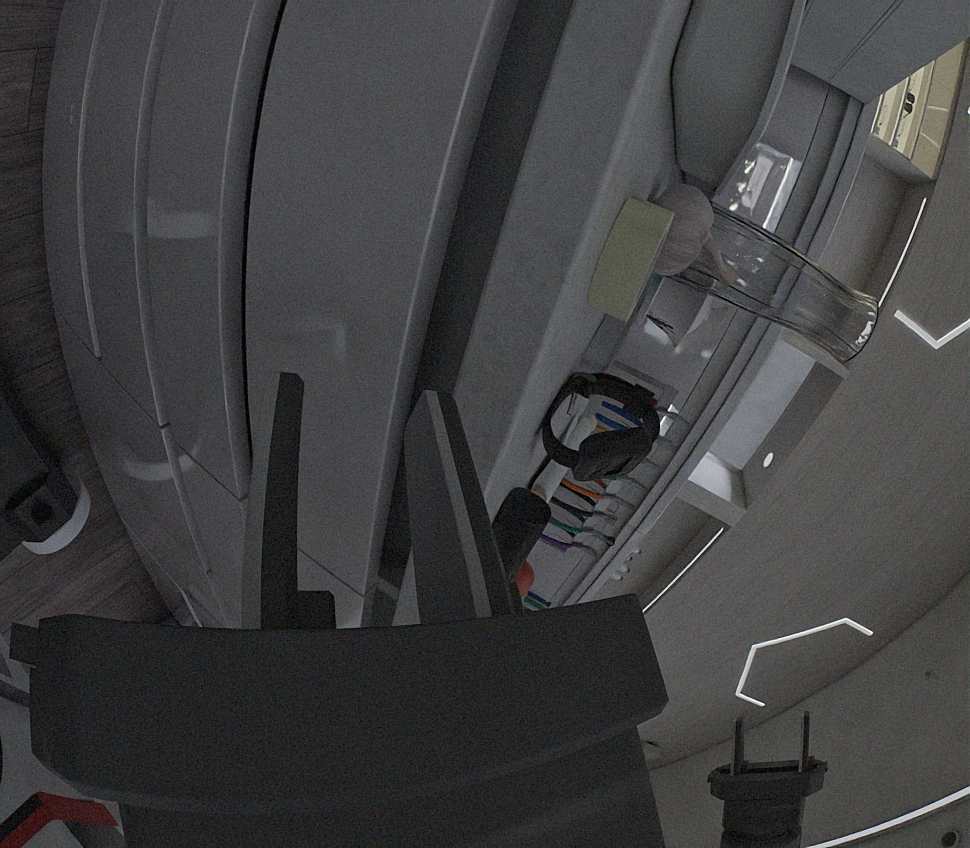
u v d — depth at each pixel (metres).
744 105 0.100
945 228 1.065
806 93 0.330
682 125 0.153
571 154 0.109
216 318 0.226
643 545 3.160
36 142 0.328
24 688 0.239
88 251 0.305
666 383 0.617
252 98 0.159
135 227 0.239
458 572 0.078
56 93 0.245
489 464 0.176
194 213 0.197
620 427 0.597
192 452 0.333
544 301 0.135
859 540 1.937
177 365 0.279
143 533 0.675
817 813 1.530
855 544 1.960
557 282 0.130
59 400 0.610
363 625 0.324
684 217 0.193
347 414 0.204
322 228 0.162
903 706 1.498
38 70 0.244
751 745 2.825
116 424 0.455
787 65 0.078
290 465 0.075
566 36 0.090
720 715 3.121
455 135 0.122
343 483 0.232
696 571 2.611
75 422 0.666
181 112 0.168
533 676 0.055
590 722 0.053
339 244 0.162
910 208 1.256
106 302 0.318
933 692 1.306
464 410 0.170
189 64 0.150
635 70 0.088
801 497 2.052
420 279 0.154
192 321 0.242
